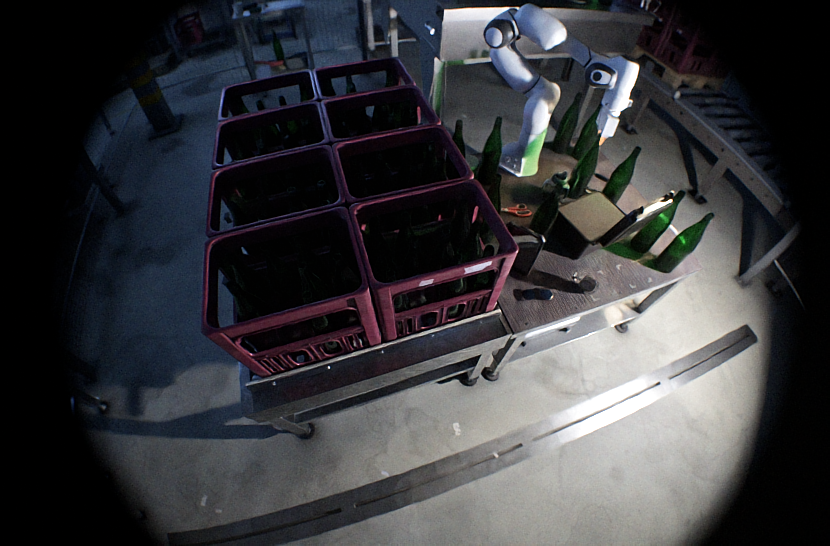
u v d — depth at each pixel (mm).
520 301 1188
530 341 1569
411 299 1087
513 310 1167
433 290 1068
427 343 1099
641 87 2665
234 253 938
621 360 1752
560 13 1615
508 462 1475
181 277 1952
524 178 1548
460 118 2938
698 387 1670
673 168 2704
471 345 1096
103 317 1779
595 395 1648
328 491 1387
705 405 1615
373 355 1056
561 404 1622
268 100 3072
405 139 1146
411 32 2257
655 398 1639
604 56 1109
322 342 916
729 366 1735
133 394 1553
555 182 1371
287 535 1282
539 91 1265
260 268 1005
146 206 2281
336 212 916
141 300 1854
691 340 1823
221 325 1792
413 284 829
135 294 1875
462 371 1427
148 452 1409
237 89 1324
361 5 2783
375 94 1272
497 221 912
